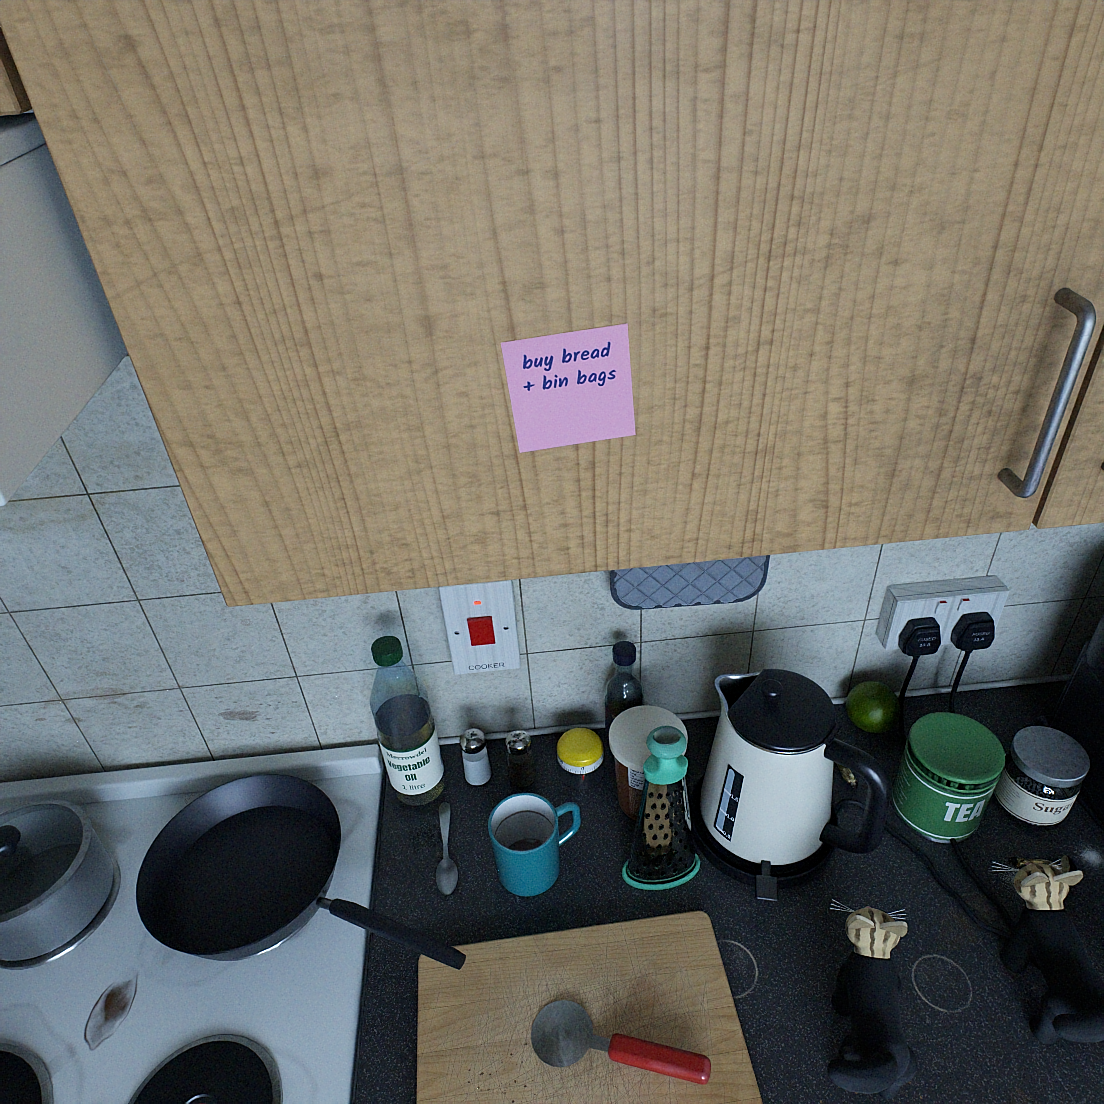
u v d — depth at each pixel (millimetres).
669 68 409
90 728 1101
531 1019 849
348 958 941
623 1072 805
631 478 552
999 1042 824
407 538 566
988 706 1167
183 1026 891
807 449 550
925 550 1037
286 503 541
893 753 1112
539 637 1071
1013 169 452
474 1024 848
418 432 518
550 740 1162
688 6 394
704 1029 832
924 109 430
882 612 1088
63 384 423
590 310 480
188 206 428
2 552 924
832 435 545
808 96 421
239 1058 854
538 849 919
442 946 859
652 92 414
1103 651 970
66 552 931
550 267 463
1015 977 873
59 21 377
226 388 489
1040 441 525
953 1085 796
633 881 976
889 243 471
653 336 492
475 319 477
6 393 375
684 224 455
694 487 560
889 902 946
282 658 1055
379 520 555
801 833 932
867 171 446
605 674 1122
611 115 419
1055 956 804
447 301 469
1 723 1082
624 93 414
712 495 566
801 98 422
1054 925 820
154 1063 863
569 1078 803
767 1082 807
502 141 422
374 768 1137
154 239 436
